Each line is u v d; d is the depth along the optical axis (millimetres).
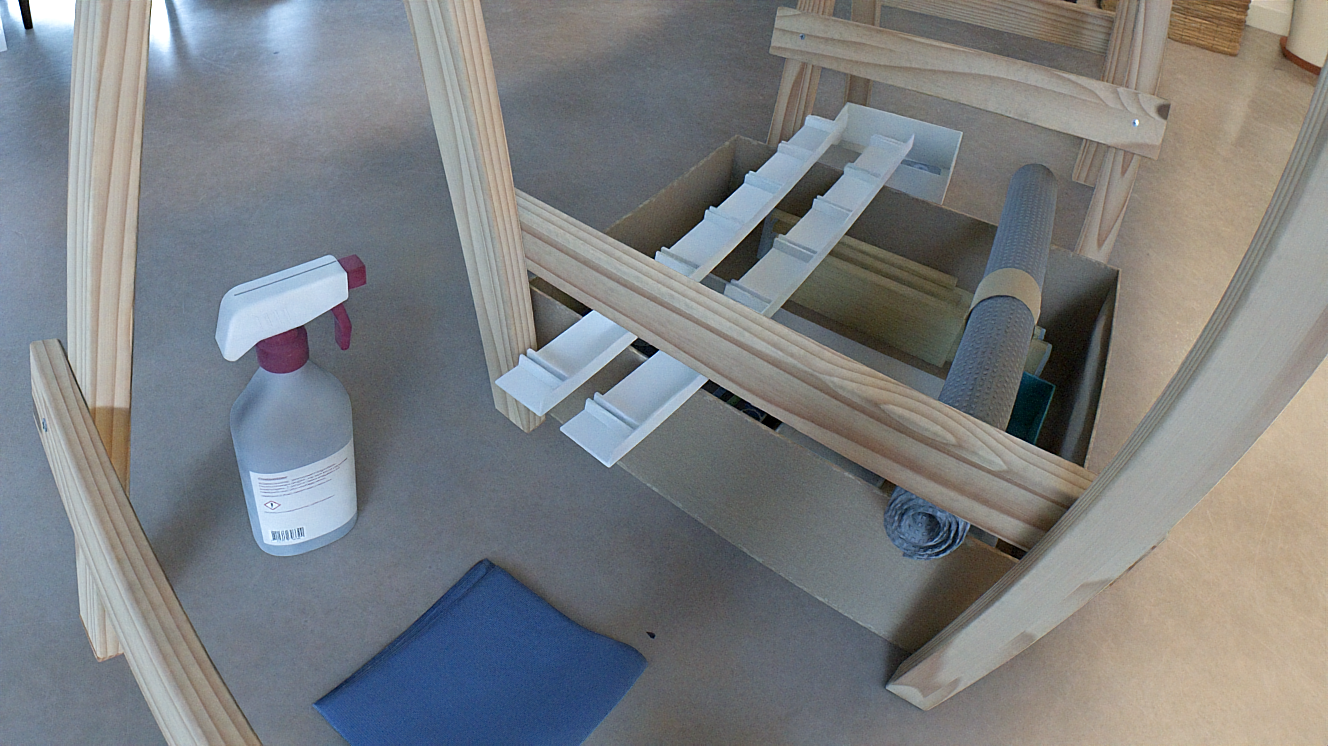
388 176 1007
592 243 397
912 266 515
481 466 508
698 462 404
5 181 1091
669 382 413
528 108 1162
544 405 412
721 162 714
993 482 167
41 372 337
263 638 379
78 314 325
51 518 488
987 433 180
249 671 354
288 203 965
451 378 614
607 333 475
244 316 390
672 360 432
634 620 341
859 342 517
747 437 366
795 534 326
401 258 814
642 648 318
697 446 405
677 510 420
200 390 635
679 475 421
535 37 1487
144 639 196
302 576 428
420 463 522
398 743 287
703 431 400
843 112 849
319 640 374
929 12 788
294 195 985
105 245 306
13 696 327
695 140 969
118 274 312
